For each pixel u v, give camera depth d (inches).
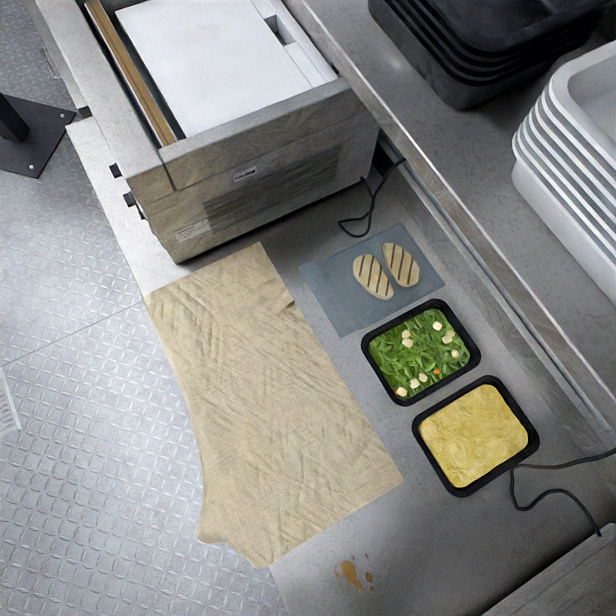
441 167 17.37
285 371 36.96
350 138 36.25
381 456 34.80
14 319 74.72
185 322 38.24
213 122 31.53
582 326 15.15
